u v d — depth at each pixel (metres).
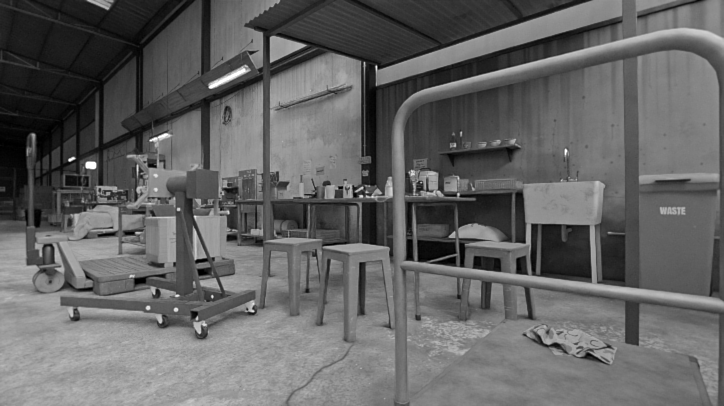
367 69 4.580
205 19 7.796
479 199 3.732
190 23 8.610
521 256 1.886
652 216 2.281
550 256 3.274
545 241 3.303
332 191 2.521
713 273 2.537
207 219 3.110
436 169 4.074
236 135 7.098
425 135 4.171
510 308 1.770
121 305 1.864
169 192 2.011
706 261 2.122
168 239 2.850
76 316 1.927
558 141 3.228
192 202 2.018
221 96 7.446
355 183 4.922
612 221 2.953
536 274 3.209
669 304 0.436
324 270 1.866
